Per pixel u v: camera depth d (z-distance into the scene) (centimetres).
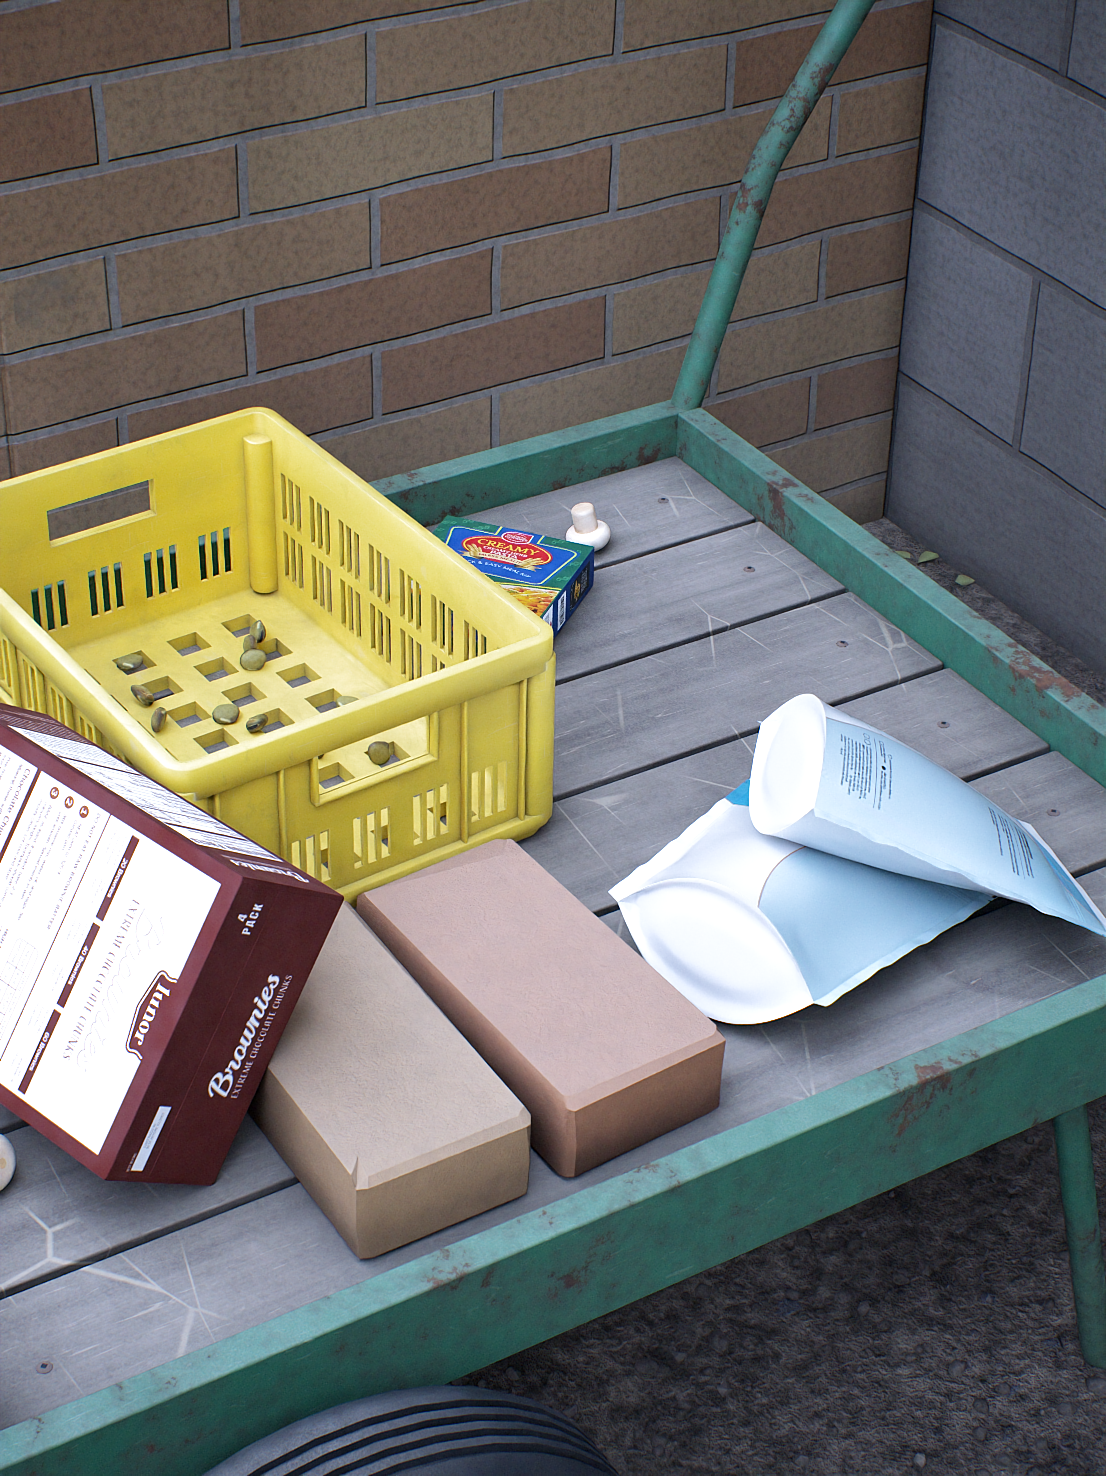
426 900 184.1
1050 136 270.0
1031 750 210.9
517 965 178.7
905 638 223.4
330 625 218.8
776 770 188.4
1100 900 196.0
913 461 305.0
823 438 301.5
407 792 191.0
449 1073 170.2
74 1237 167.3
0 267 239.4
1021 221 277.4
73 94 234.9
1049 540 288.1
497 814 197.4
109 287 246.0
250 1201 171.0
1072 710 208.3
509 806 197.7
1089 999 180.9
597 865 198.2
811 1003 178.8
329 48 245.6
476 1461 152.1
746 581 230.1
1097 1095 185.4
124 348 249.9
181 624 221.0
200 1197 170.2
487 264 266.3
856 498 308.8
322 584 218.3
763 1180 170.5
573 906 183.8
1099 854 200.4
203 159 244.5
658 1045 172.6
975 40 275.6
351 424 267.4
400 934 181.3
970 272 286.8
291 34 242.9
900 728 213.0
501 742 194.1
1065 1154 191.8
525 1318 165.0
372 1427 152.0
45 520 210.2
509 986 177.0
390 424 269.8
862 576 227.5
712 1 264.8
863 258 291.4
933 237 290.5
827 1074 180.5
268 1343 155.3
